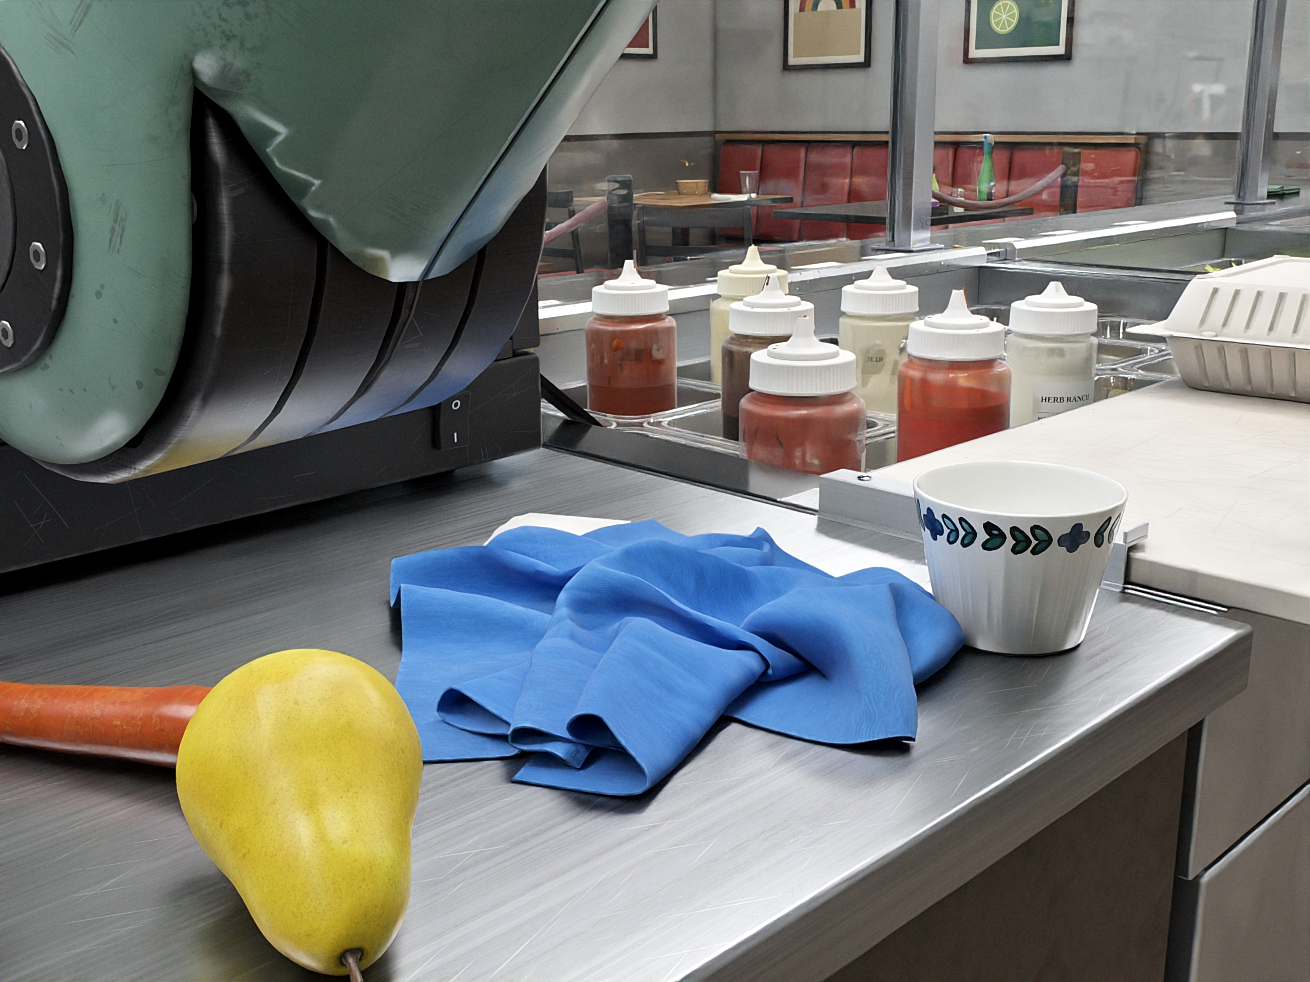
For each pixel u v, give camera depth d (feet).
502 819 1.393
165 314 0.699
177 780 1.220
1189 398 3.090
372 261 0.748
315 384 0.796
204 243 0.695
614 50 0.727
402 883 1.139
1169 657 1.776
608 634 1.759
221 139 0.677
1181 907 2.152
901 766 1.493
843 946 1.293
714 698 1.573
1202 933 2.146
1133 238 7.015
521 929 1.206
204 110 0.674
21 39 0.681
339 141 0.677
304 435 0.874
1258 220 8.170
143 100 0.662
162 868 1.311
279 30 0.634
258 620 1.948
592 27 0.681
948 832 1.393
